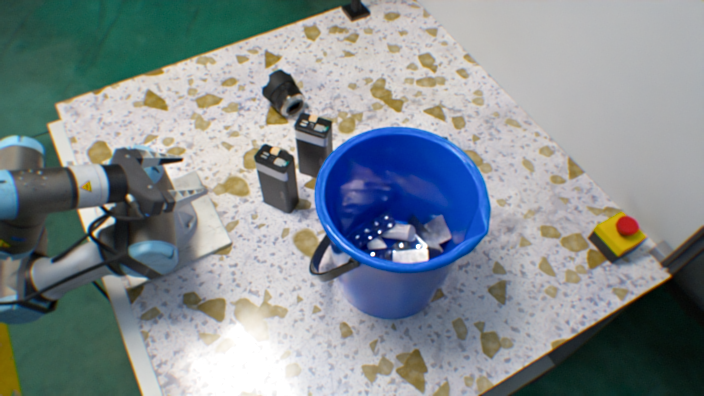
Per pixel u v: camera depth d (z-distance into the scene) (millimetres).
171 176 1172
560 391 1750
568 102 1157
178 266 1044
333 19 1466
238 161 1198
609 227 1061
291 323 997
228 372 947
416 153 940
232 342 976
